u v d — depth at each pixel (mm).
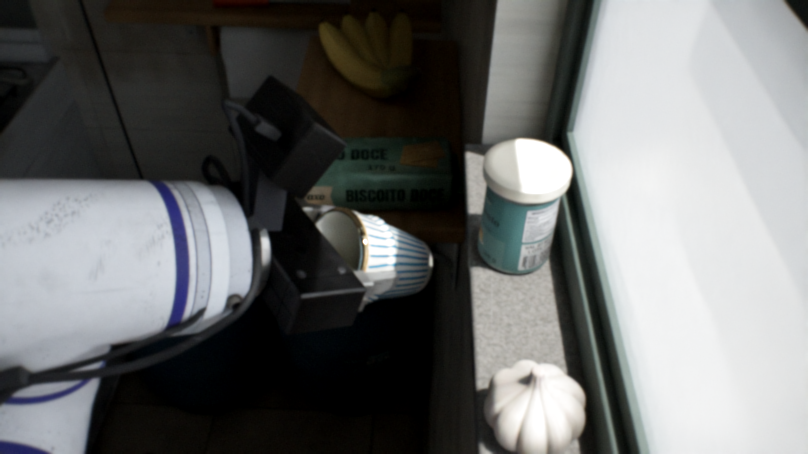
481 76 628
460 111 919
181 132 1662
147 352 1595
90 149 1612
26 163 1349
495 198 456
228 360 1637
